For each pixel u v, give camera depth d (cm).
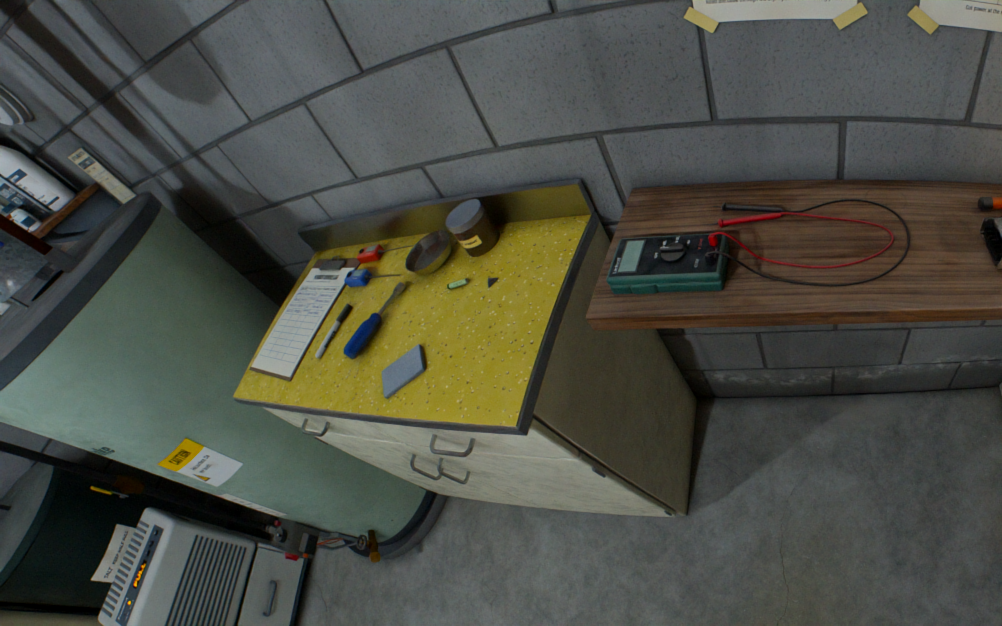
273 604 65.1
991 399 150.4
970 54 56.3
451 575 99.9
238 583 55.4
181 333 34.4
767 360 125.8
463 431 55.1
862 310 58.6
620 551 113.9
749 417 142.4
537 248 67.9
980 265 64.5
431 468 77.2
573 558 110.6
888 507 127.9
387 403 48.6
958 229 68.7
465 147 58.3
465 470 76.2
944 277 62.7
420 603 92.1
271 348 49.9
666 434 111.2
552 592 103.7
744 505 125.7
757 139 66.8
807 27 52.2
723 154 68.5
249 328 52.0
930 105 63.5
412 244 67.8
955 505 128.8
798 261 62.9
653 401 103.4
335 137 48.3
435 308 59.3
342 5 32.4
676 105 60.0
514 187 66.4
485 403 50.9
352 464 79.8
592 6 45.6
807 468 133.8
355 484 80.5
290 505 61.9
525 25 45.2
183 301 35.1
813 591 112.5
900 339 121.0
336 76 40.1
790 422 142.3
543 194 67.5
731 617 106.6
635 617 103.4
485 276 63.8
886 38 54.2
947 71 58.6
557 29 46.7
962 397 150.4
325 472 70.8
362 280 59.9
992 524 125.4
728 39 52.4
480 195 65.3
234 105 34.4
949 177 75.7
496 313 59.6
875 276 61.6
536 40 47.2
